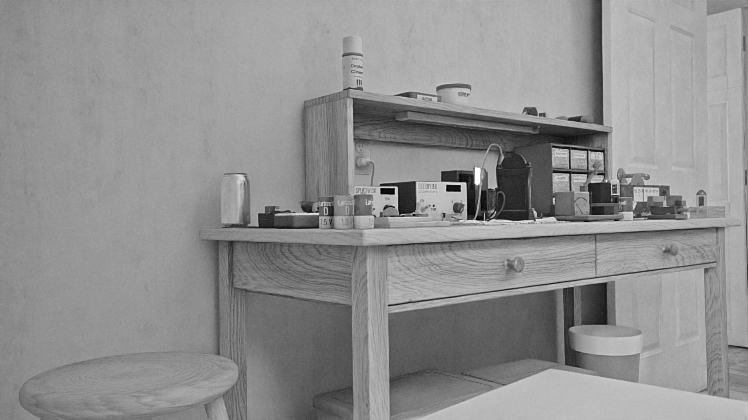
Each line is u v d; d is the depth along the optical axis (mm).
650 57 2655
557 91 2476
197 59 1526
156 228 1456
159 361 1102
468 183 1971
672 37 2802
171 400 907
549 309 2419
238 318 1479
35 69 1304
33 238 1296
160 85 1468
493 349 2207
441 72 2063
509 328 2265
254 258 1397
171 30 1487
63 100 1336
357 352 1103
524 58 2345
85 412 875
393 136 1878
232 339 1468
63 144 1335
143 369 1046
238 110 1593
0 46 1266
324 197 1151
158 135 1462
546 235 1357
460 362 2098
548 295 2417
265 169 1640
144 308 1436
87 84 1367
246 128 1607
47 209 1313
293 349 1685
